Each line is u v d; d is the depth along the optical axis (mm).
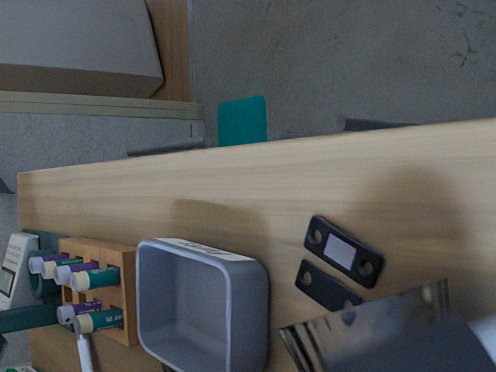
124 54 1815
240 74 1618
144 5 1976
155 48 1934
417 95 1147
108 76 1773
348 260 230
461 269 191
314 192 249
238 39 1619
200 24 1772
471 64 1039
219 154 305
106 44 1778
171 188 346
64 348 525
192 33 1806
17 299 527
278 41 1483
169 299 331
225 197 302
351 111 1295
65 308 375
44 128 1394
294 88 1443
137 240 385
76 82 1746
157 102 1646
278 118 1497
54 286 494
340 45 1311
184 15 1845
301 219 256
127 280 361
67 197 492
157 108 1646
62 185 501
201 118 1764
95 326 352
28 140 1362
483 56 1017
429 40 1113
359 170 228
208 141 487
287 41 1456
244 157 287
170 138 1682
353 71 1284
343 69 1308
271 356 276
